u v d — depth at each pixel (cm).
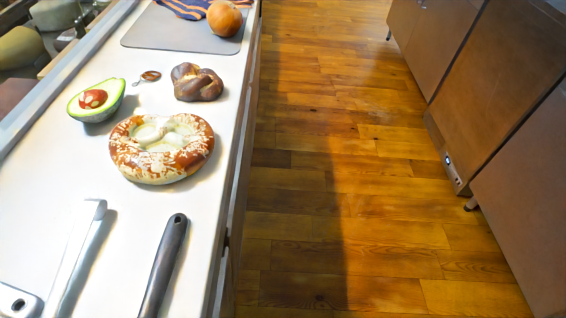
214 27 65.5
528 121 113.6
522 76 117.8
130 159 39.2
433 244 138.5
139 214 37.8
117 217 37.3
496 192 126.9
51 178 40.4
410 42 216.8
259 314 113.0
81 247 32.2
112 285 31.9
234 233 79.0
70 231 35.5
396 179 163.5
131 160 39.1
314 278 123.7
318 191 154.0
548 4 107.4
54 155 43.1
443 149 169.4
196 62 62.4
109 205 38.3
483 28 141.9
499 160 126.5
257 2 87.1
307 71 230.1
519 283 112.3
